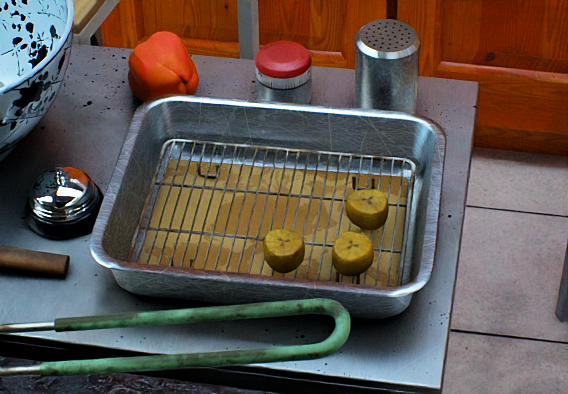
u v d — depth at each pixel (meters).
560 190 2.855
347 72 1.667
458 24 2.702
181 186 1.484
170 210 1.491
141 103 1.632
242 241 1.456
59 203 1.456
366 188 1.478
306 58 1.590
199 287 1.368
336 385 1.340
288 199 1.467
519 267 2.700
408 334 1.368
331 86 1.648
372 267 1.426
